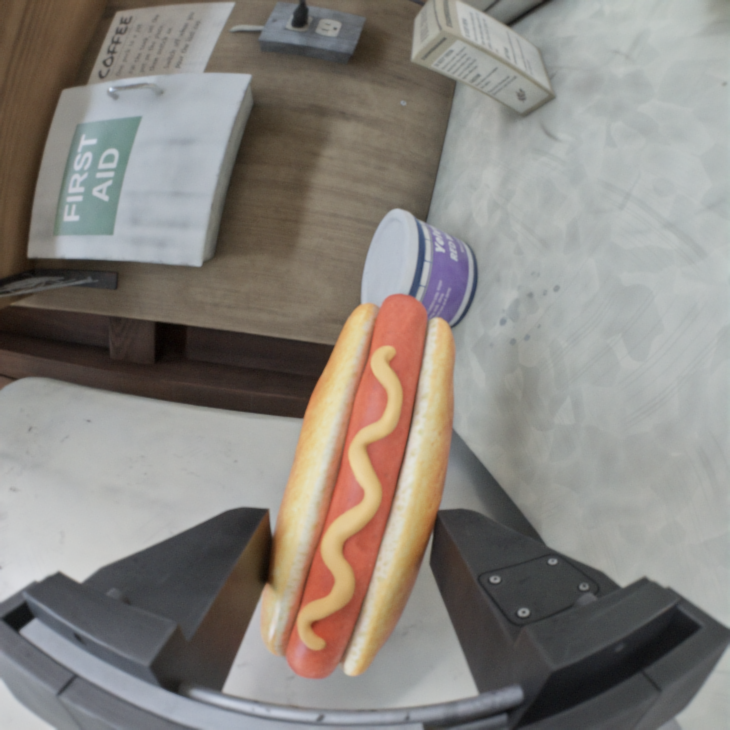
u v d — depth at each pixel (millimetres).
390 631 84
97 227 245
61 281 310
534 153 200
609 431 137
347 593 79
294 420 326
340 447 107
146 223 262
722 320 69
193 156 248
